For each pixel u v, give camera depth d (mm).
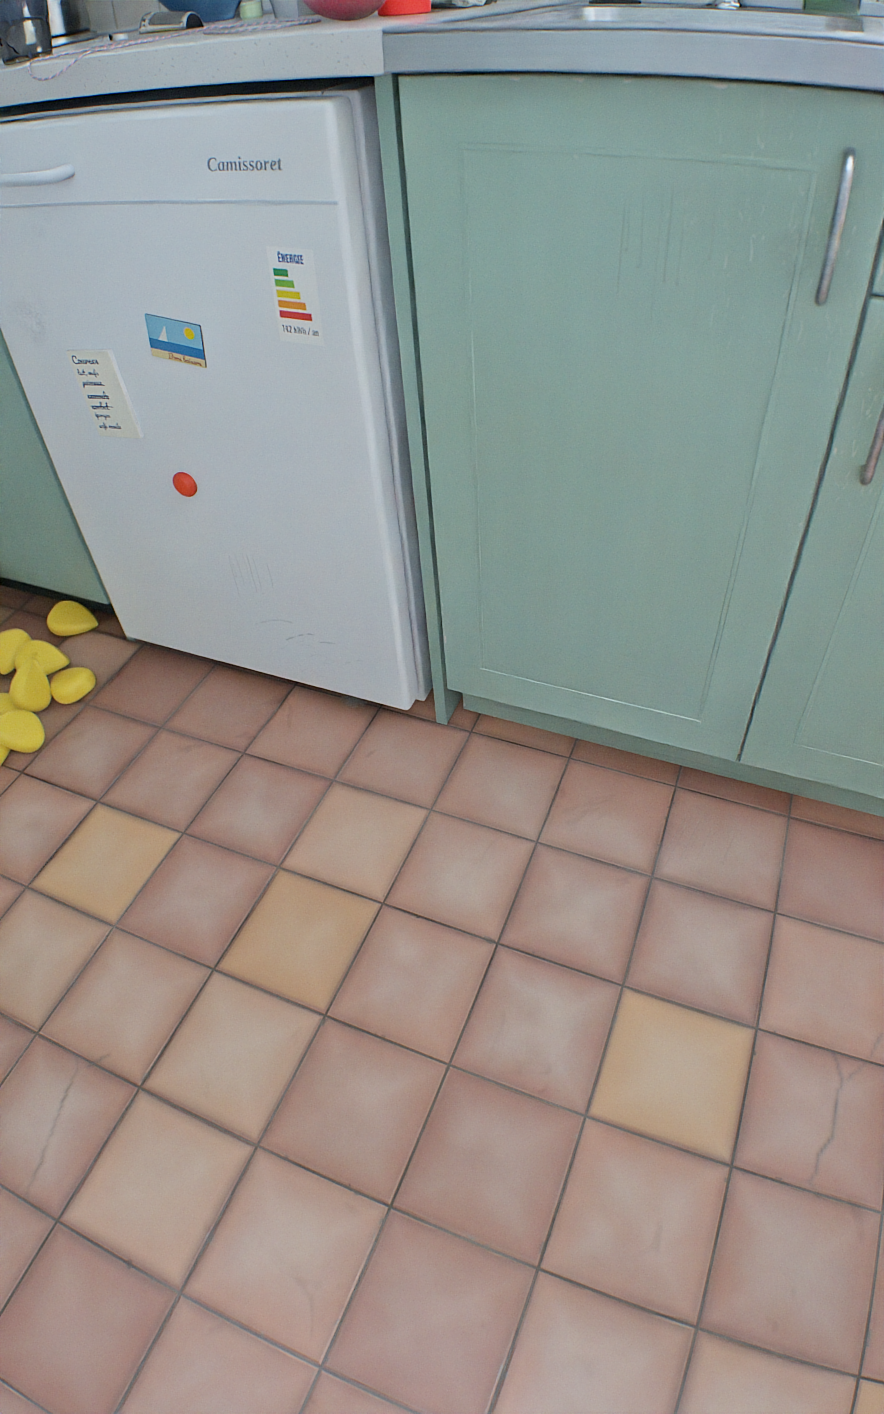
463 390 838
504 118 645
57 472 1152
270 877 1079
